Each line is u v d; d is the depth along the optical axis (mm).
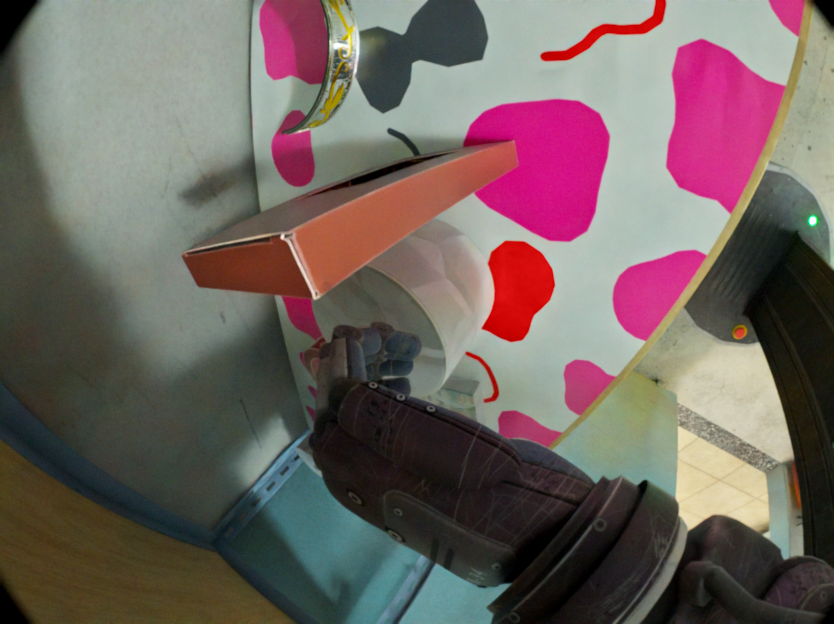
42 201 119
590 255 183
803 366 327
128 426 271
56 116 99
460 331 192
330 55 159
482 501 72
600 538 54
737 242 527
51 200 126
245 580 448
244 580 443
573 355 231
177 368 324
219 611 241
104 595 98
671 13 80
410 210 91
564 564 53
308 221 63
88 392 211
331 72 168
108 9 82
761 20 50
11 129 67
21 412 128
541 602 50
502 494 71
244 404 476
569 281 201
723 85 87
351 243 73
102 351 219
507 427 321
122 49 116
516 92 150
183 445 370
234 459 501
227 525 527
